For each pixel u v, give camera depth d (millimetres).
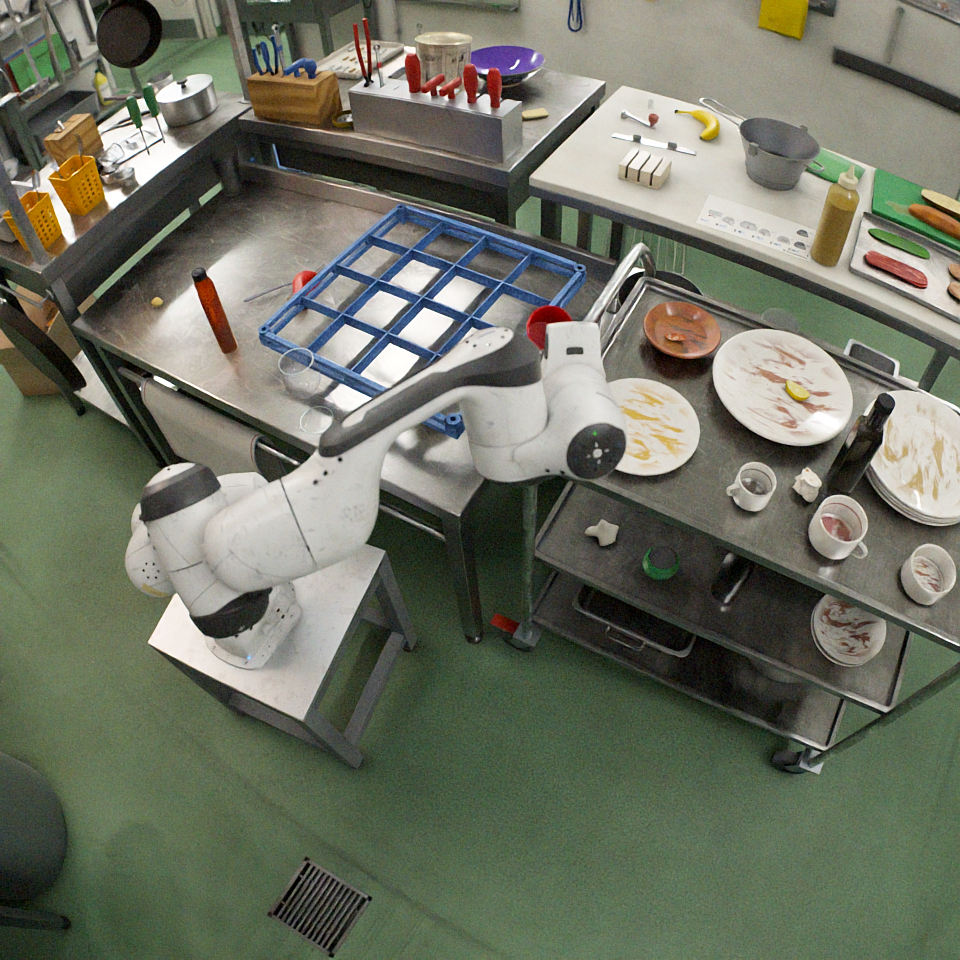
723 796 1596
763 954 1343
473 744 1718
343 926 1457
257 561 715
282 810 1625
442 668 1838
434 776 1674
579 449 759
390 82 1618
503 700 1782
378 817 1616
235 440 1633
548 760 1686
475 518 2090
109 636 1904
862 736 1235
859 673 1232
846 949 1312
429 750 1713
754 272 2661
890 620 956
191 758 1700
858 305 1328
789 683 1556
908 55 1980
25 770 1540
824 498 1083
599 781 1646
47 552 2074
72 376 1839
